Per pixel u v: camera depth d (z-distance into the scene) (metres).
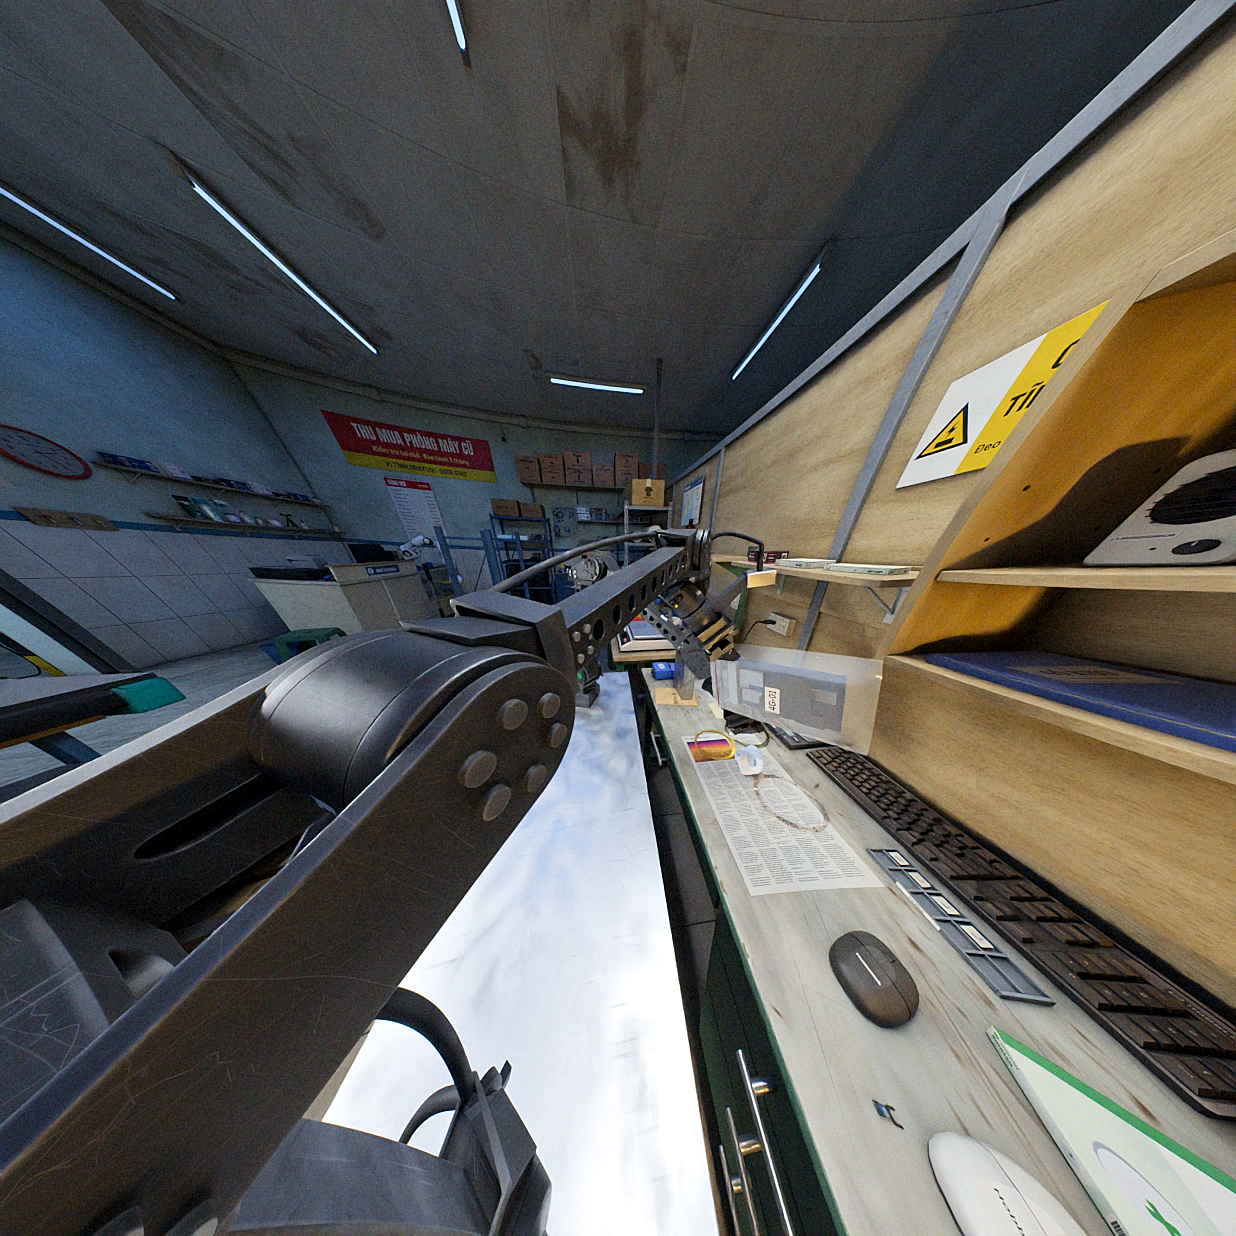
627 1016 0.384
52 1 1.816
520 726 0.089
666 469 4.848
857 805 0.687
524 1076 0.359
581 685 0.923
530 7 1.451
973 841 0.621
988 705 0.613
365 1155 0.136
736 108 1.623
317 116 1.817
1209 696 0.413
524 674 0.086
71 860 0.081
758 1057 0.484
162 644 3.126
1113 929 0.557
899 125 1.763
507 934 0.445
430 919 0.076
